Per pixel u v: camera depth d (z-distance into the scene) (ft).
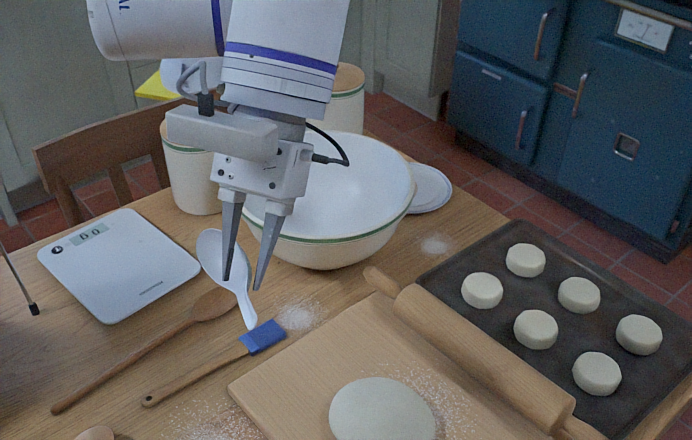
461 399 2.730
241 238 3.570
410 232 3.641
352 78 3.964
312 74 1.814
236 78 1.805
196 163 3.472
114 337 3.018
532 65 7.102
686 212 6.561
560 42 6.814
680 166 6.266
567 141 7.163
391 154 3.495
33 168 7.254
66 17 6.702
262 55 1.768
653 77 6.110
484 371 2.679
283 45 1.762
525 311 3.081
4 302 3.170
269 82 1.777
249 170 1.903
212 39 2.153
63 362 2.903
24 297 3.198
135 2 2.057
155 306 3.172
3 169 7.034
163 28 2.101
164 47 2.158
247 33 1.779
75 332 3.036
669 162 6.336
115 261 3.323
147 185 8.078
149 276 3.246
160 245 3.424
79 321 3.088
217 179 1.942
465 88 8.004
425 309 2.881
